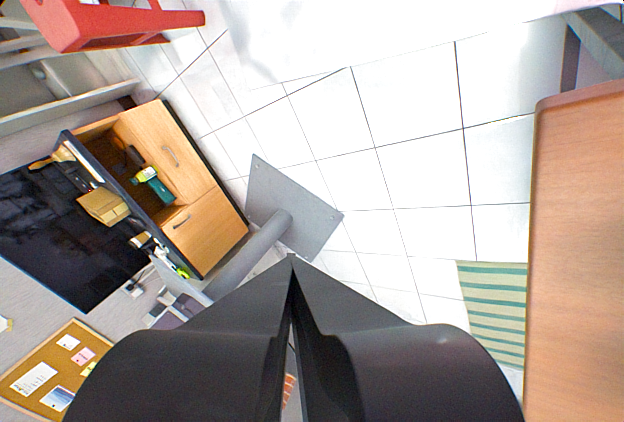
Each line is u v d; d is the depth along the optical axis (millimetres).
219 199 1635
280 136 1175
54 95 1309
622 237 139
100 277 1352
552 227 153
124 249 1435
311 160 1175
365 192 1137
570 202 140
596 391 223
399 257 1299
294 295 78
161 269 1010
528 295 196
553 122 122
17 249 1129
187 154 1471
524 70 630
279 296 60
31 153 1279
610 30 254
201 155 1588
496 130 738
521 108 679
